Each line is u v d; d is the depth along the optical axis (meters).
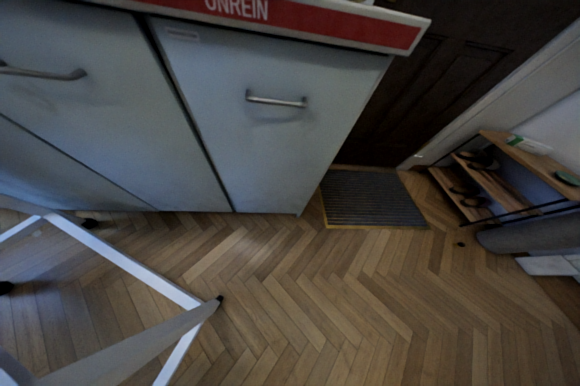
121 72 0.251
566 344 0.758
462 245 0.971
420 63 0.714
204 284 0.713
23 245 0.711
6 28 0.204
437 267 0.906
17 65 0.240
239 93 0.285
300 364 0.601
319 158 0.453
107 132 0.353
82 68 0.245
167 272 0.722
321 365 0.607
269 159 0.451
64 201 0.654
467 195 1.180
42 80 0.258
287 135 0.375
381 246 0.939
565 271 0.835
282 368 0.589
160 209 0.758
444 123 0.996
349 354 0.636
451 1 0.543
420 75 0.747
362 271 0.838
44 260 0.689
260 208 0.782
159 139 0.375
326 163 0.475
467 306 0.802
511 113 0.945
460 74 0.752
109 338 0.577
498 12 0.570
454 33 0.617
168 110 0.311
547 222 0.805
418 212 1.133
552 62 0.714
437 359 0.663
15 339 0.547
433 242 1.003
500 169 1.099
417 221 1.083
